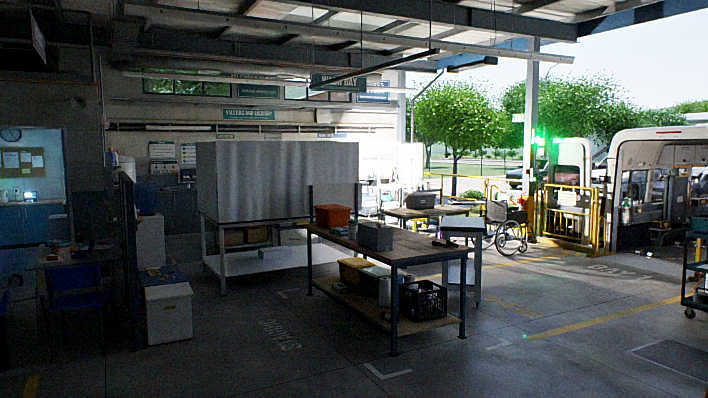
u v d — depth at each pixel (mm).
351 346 4237
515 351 4127
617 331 4567
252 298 5578
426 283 4695
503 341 4335
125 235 4857
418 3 7244
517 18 8228
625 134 7514
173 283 4722
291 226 8610
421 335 4475
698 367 3840
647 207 8481
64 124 6142
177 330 4352
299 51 10824
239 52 10190
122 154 9417
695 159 8323
